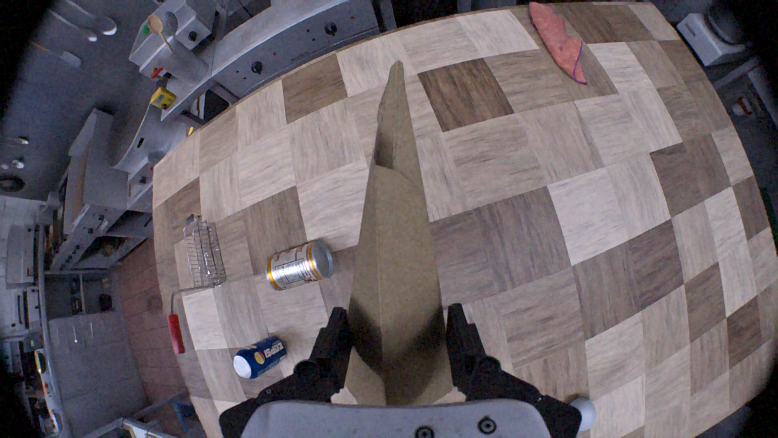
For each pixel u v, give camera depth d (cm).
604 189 38.5
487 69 45.2
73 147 89.2
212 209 55.0
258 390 48.2
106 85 79.2
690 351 29.3
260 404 8.1
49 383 86.3
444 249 43.7
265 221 51.2
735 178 29.0
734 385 23.7
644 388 31.4
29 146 69.2
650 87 36.6
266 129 53.9
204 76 63.6
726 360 25.6
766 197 53.8
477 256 42.5
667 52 35.2
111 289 176.4
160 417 162.2
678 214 33.6
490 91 44.7
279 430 5.6
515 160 42.7
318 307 47.1
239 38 62.4
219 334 51.6
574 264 38.8
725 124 30.2
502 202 42.5
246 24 63.0
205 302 53.2
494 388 8.0
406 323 12.3
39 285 98.3
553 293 39.1
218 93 73.7
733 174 29.3
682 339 30.4
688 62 33.4
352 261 46.6
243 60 63.0
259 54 63.7
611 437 31.5
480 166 43.8
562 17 42.5
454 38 47.3
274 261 42.5
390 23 70.9
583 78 40.3
